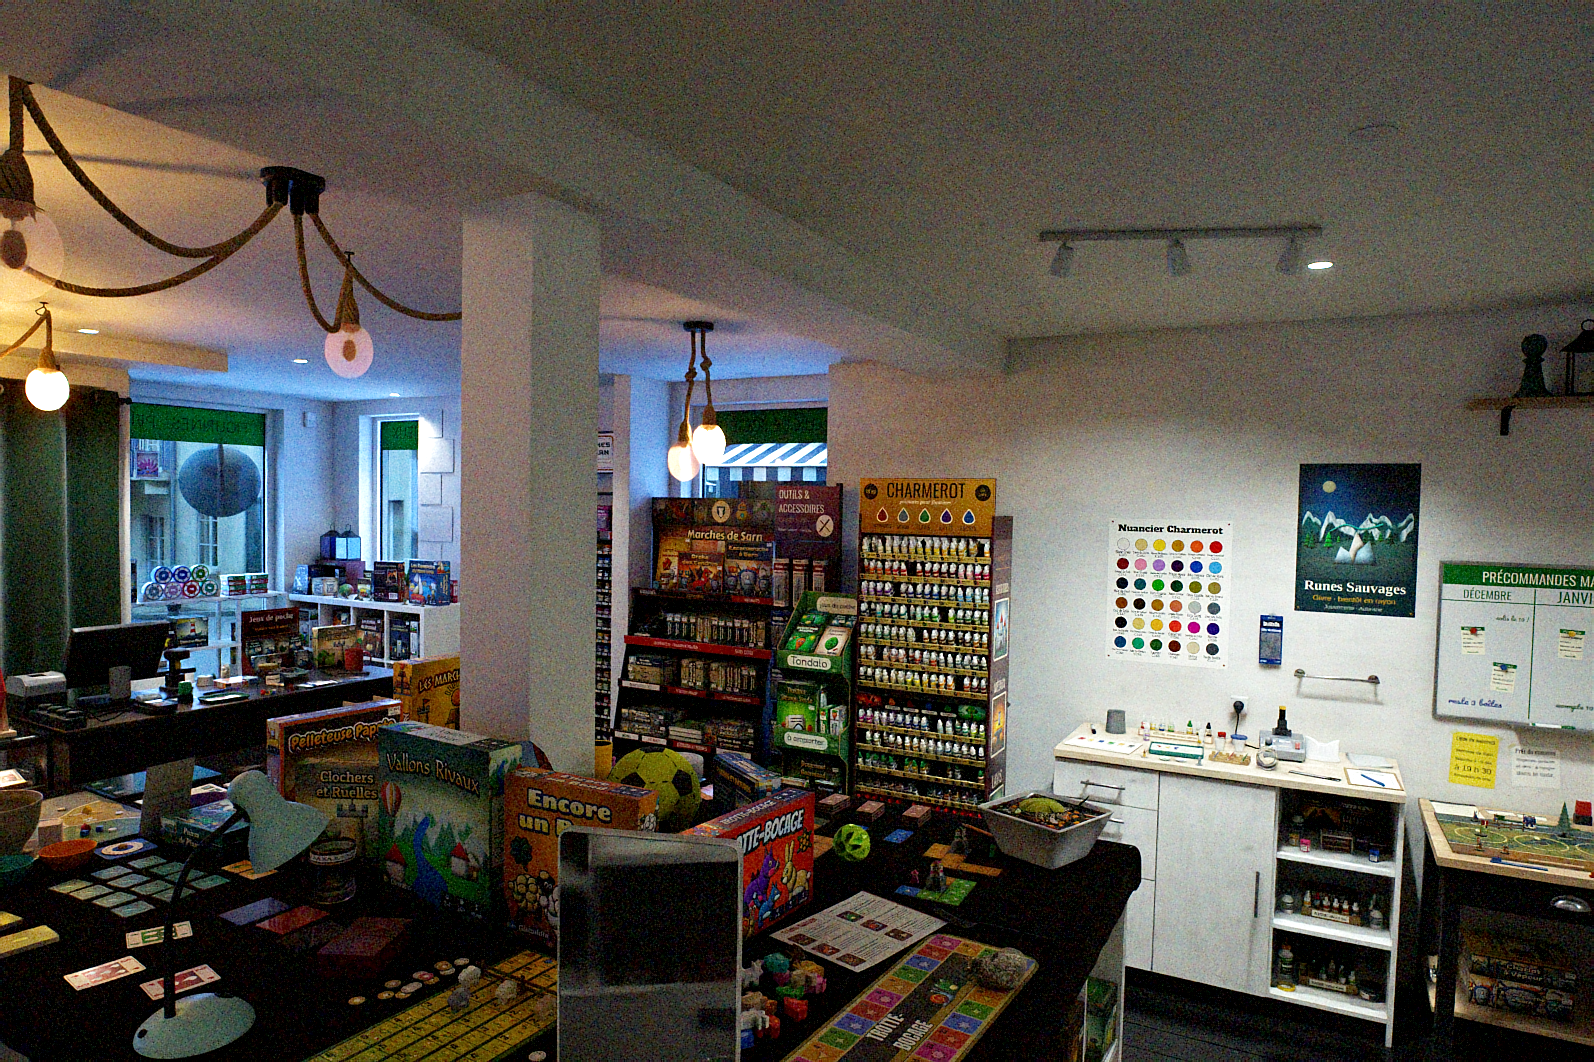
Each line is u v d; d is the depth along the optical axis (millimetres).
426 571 6340
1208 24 1508
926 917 1643
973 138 2008
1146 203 2409
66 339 4190
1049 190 2328
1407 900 3693
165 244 1766
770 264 2527
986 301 3608
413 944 1507
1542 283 3111
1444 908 3045
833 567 4702
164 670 5055
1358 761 3631
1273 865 3449
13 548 4387
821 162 2169
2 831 1756
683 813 1916
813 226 2675
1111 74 1694
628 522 5401
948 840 2032
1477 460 3552
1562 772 3447
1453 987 3036
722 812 1885
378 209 2342
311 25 1375
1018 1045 1255
